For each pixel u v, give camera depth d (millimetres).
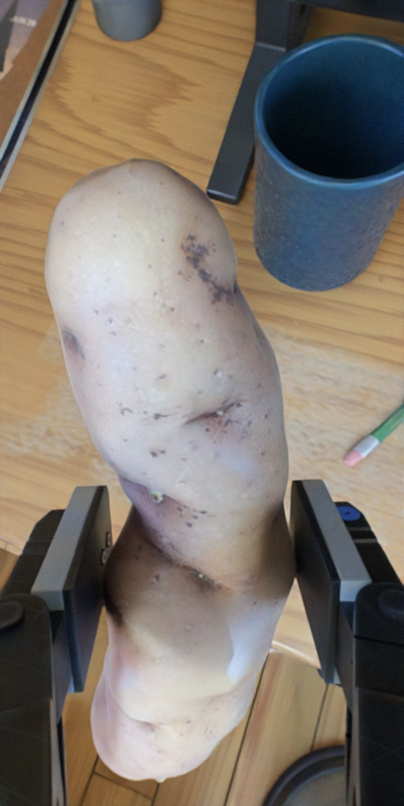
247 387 92
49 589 89
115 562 106
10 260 341
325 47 245
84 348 88
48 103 376
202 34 388
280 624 269
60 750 83
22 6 383
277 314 320
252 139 338
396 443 293
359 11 301
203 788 723
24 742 58
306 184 225
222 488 95
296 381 307
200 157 357
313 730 736
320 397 303
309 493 115
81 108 374
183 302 85
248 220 341
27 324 327
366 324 315
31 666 73
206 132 363
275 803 684
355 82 259
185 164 356
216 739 116
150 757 114
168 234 84
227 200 341
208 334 86
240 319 92
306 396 304
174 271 85
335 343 313
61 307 88
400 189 237
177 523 100
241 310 94
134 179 85
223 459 93
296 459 293
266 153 231
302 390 305
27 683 71
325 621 95
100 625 788
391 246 330
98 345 85
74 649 93
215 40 386
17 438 305
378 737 58
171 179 87
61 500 293
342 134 287
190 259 87
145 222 82
